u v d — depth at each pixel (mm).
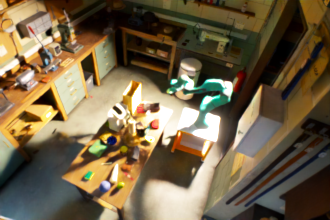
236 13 3137
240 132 1368
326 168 1037
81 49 3095
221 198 1854
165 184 2646
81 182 1864
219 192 2022
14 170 2572
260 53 2641
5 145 2306
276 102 1235
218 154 2965
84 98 3622
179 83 2145
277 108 1200
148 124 2224
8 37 2428
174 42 3364
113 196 1792
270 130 1196
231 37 3443
